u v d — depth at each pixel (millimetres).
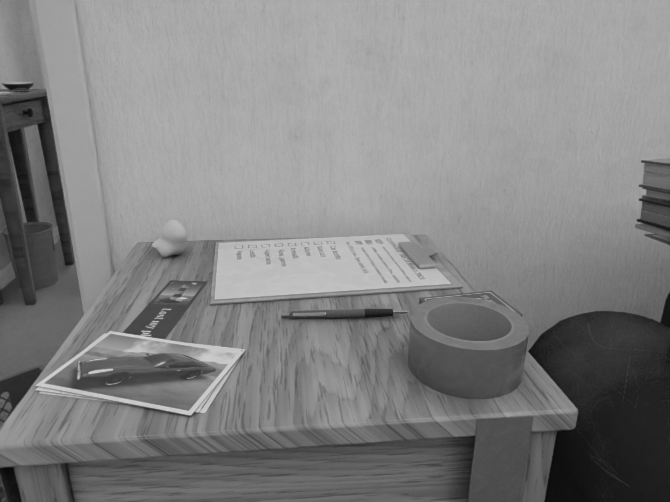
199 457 447
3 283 2301
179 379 482
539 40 839
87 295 887
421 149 878
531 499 490
